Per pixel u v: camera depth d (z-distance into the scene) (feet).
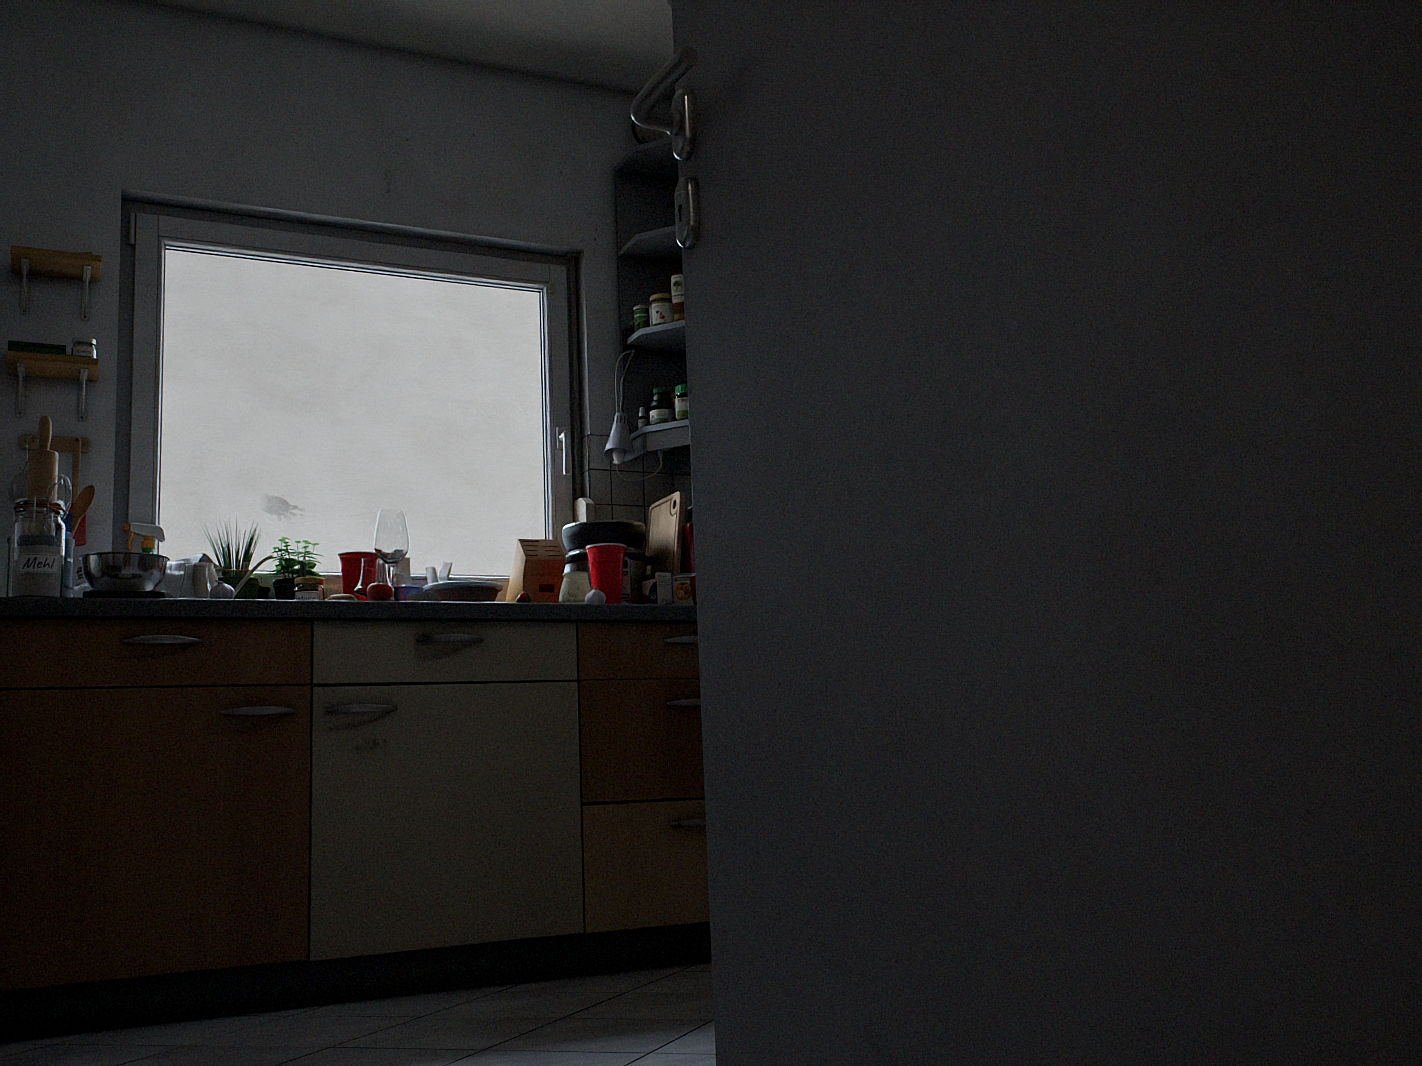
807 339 3.793
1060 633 2.802
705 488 4.355
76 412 11.454
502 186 13.435
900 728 3.313
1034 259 2.919
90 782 9.306
